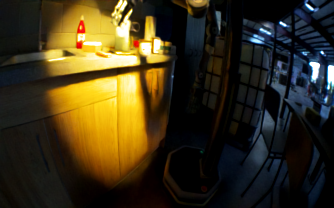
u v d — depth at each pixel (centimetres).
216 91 158.5
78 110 49.5
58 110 40.7
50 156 36.5
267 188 61.6
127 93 76.1
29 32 53.4
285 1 159.1
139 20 152.2
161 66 104.6
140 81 84.9
